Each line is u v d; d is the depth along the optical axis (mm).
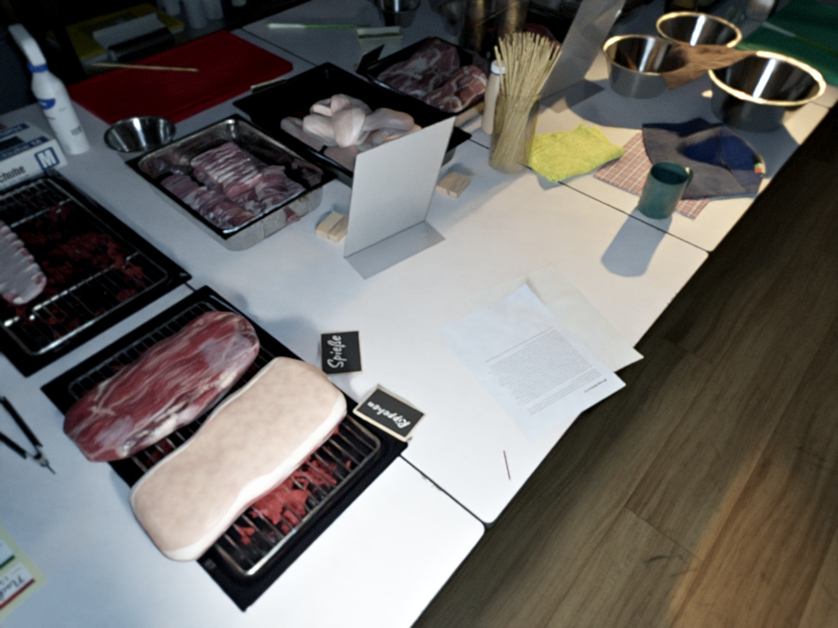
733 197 1417
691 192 1410
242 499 826
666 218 1351
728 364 2025
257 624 782
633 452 1794
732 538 1631
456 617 1479
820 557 1606
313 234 1293
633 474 1746
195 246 1257
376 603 802
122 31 2836
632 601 1516
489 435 975
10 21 2808
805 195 2662
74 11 3060
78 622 781
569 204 1385
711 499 1703
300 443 873
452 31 1934
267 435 872
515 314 1150
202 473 840
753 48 1892
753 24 2057
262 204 1307
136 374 965
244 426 883
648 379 1974
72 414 923
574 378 1054
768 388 1964
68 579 815
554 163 1462
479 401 1018
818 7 2105
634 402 1913
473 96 1588
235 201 1332
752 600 1529
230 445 866
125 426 904
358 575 825
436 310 1155
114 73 1687
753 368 2017
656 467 1763
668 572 1566
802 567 1587
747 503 1699
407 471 929
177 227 1296
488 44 1863
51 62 2760
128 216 1315
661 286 1214
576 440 1815
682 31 1897
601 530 1633
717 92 1583
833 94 1748
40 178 1367
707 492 1717
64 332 1092
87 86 1635
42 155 1380
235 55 1782
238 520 869
